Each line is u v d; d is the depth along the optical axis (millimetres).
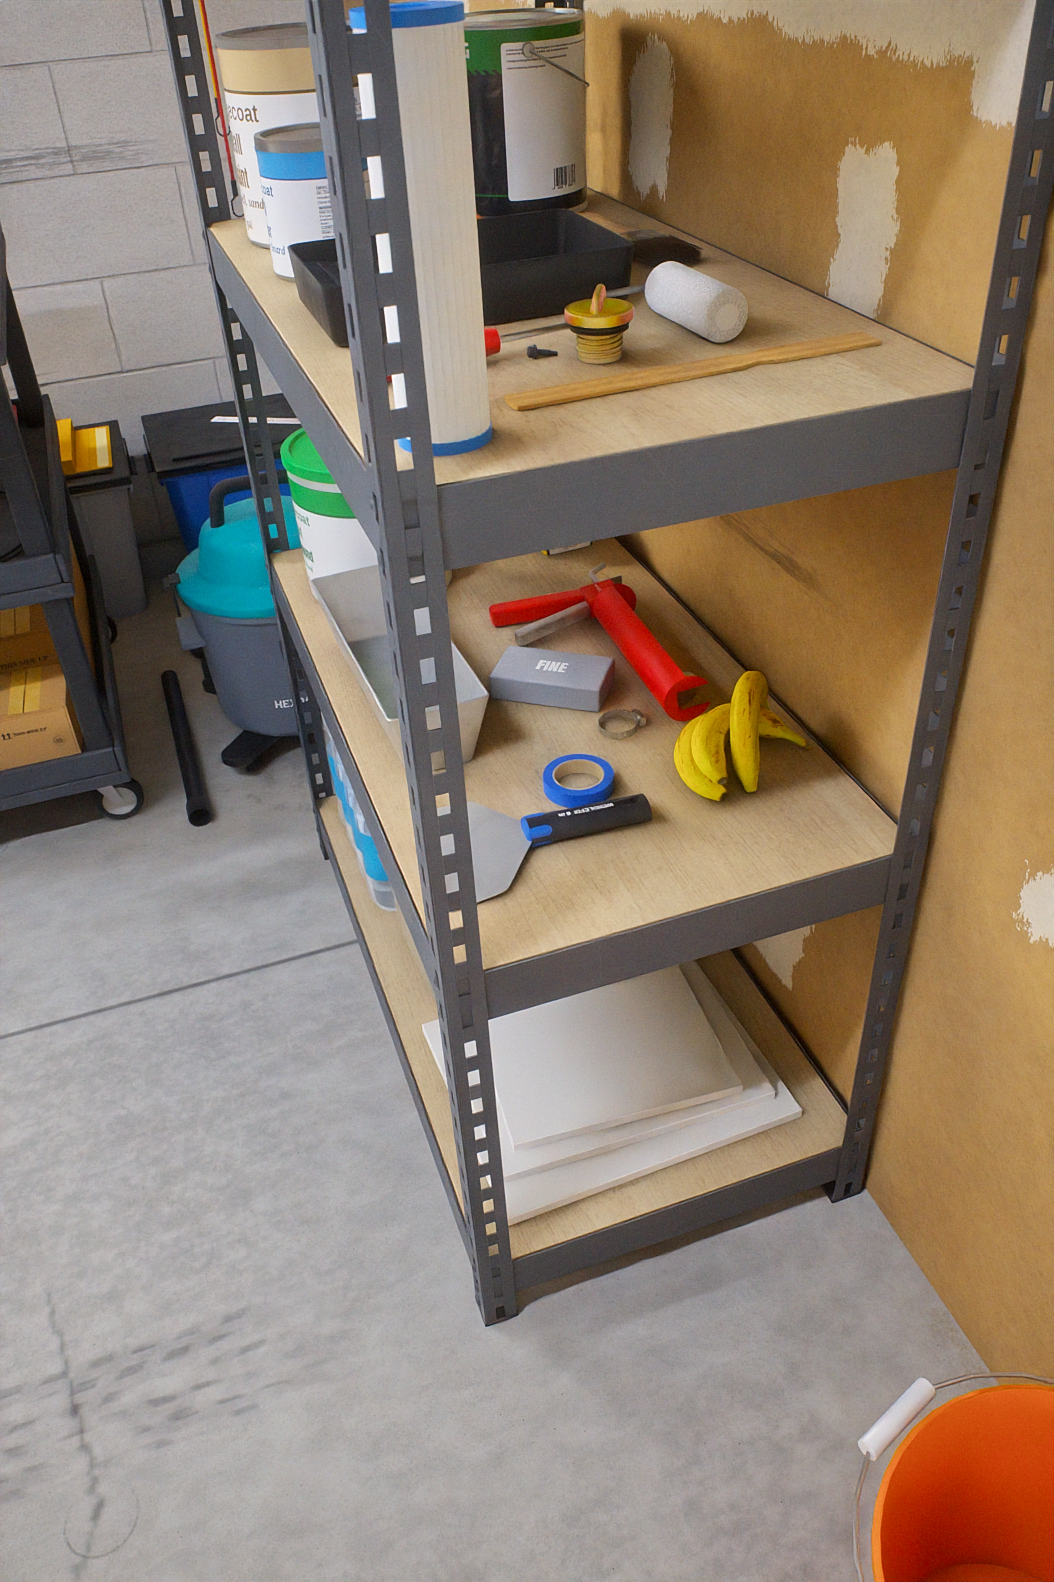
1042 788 945
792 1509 1146
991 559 938
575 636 1444
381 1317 1324
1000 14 795
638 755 1243
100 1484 1196
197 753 2219
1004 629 943
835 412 823
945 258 905
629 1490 1168
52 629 1794
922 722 1011
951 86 855
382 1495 1175
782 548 1250
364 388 707
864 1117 1326
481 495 766
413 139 684
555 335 992
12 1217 1448
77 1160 1510
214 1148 1515
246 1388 1267
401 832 1161
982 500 900
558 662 1340
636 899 1069
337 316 973
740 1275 1342
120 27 2375
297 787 2119
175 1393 1267
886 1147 1346
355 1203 1441
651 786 1200
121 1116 1562
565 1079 1400
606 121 1404
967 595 948
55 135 2439
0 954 1817
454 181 704
